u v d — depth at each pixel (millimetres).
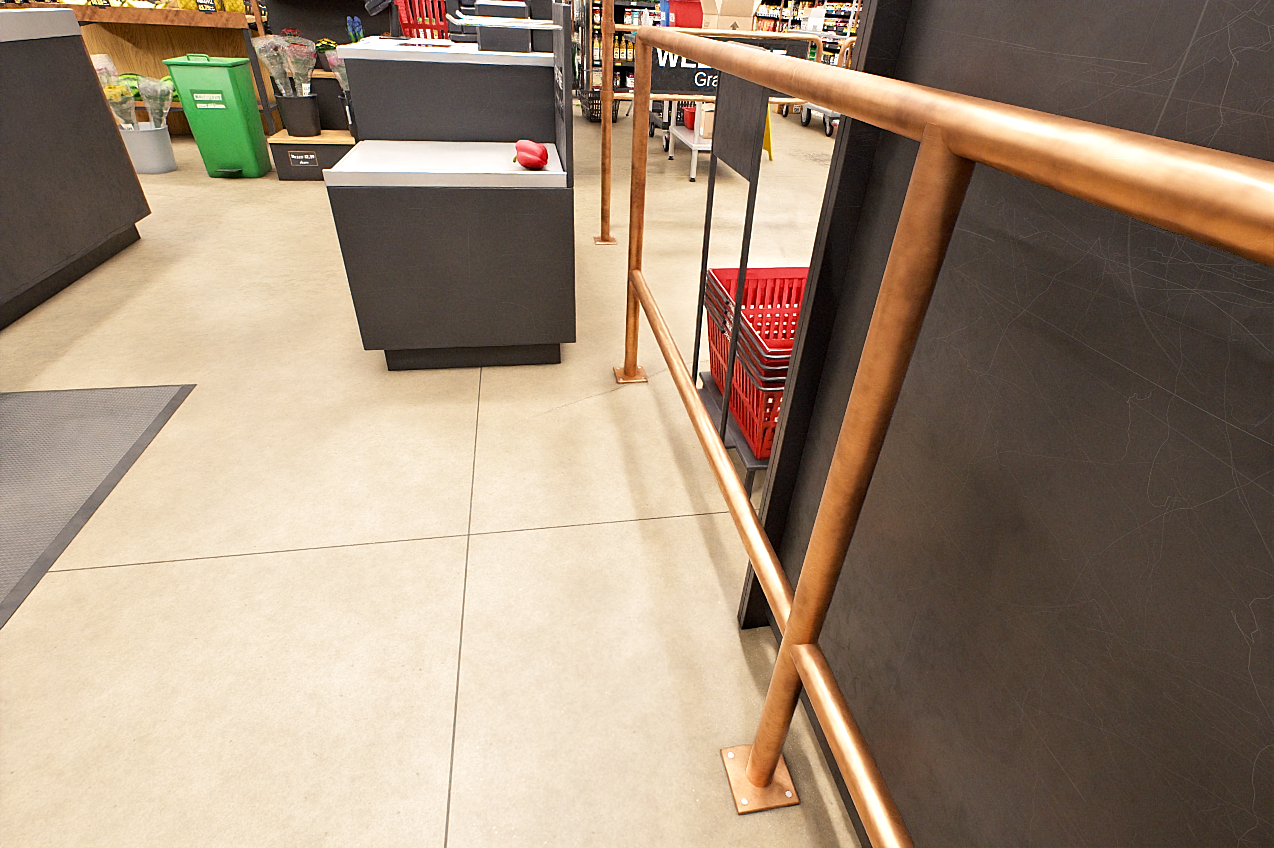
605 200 3014
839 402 852
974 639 611
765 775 944
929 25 622
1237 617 377
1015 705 562
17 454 1534
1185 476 402
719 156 1341
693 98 2837
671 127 4711
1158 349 414
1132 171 306
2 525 1337
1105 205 329
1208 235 277
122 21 4035
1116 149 317
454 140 2041
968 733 628
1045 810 535
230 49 4555
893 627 753
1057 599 509
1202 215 276
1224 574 383
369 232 1703
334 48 3939
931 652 681
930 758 695
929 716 692
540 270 1849
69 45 2387
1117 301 441
